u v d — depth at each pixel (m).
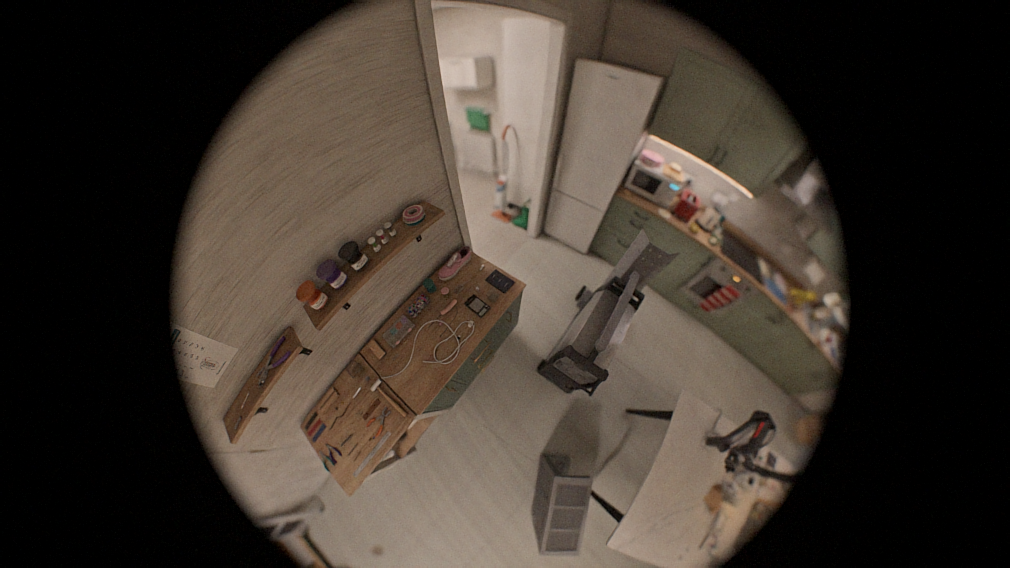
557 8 0.543
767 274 1.245
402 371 0.953
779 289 1.192
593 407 1.628
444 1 0.311
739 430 0.677
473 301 1.117
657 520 0.658
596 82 0.961
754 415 0.652
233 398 0.416
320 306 0.582
